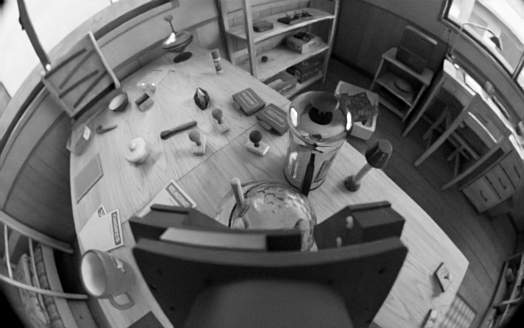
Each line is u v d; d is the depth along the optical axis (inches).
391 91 54.44
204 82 25.24
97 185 16.52
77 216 14.04
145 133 20.51
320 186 15.92
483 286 16.87
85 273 7.79
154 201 15.49
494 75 22.67
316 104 9.25
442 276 8.95
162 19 27.38
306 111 9.91
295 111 10.03
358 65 72.65
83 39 16.53
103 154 19.09
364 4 50.56
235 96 21.78
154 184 16.61
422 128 55.47
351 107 57.93
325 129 9.21
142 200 15.64
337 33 69.91
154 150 18.95
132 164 18.03
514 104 17.92
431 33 37.18
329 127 9.25
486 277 18.27
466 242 29.78
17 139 12.32
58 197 27.10
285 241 2.47
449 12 27.23
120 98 24.66
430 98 37.72
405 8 39.21
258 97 21.45
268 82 55.88
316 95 9.59
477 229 30.50
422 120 57.70
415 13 37.45
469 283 21.16
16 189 13.34
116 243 12.79
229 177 16.83
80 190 15.91
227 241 2.30
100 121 22.97
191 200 15.55
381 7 46.28
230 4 34.77
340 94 57.71
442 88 44.52
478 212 32.90
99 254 8.65
